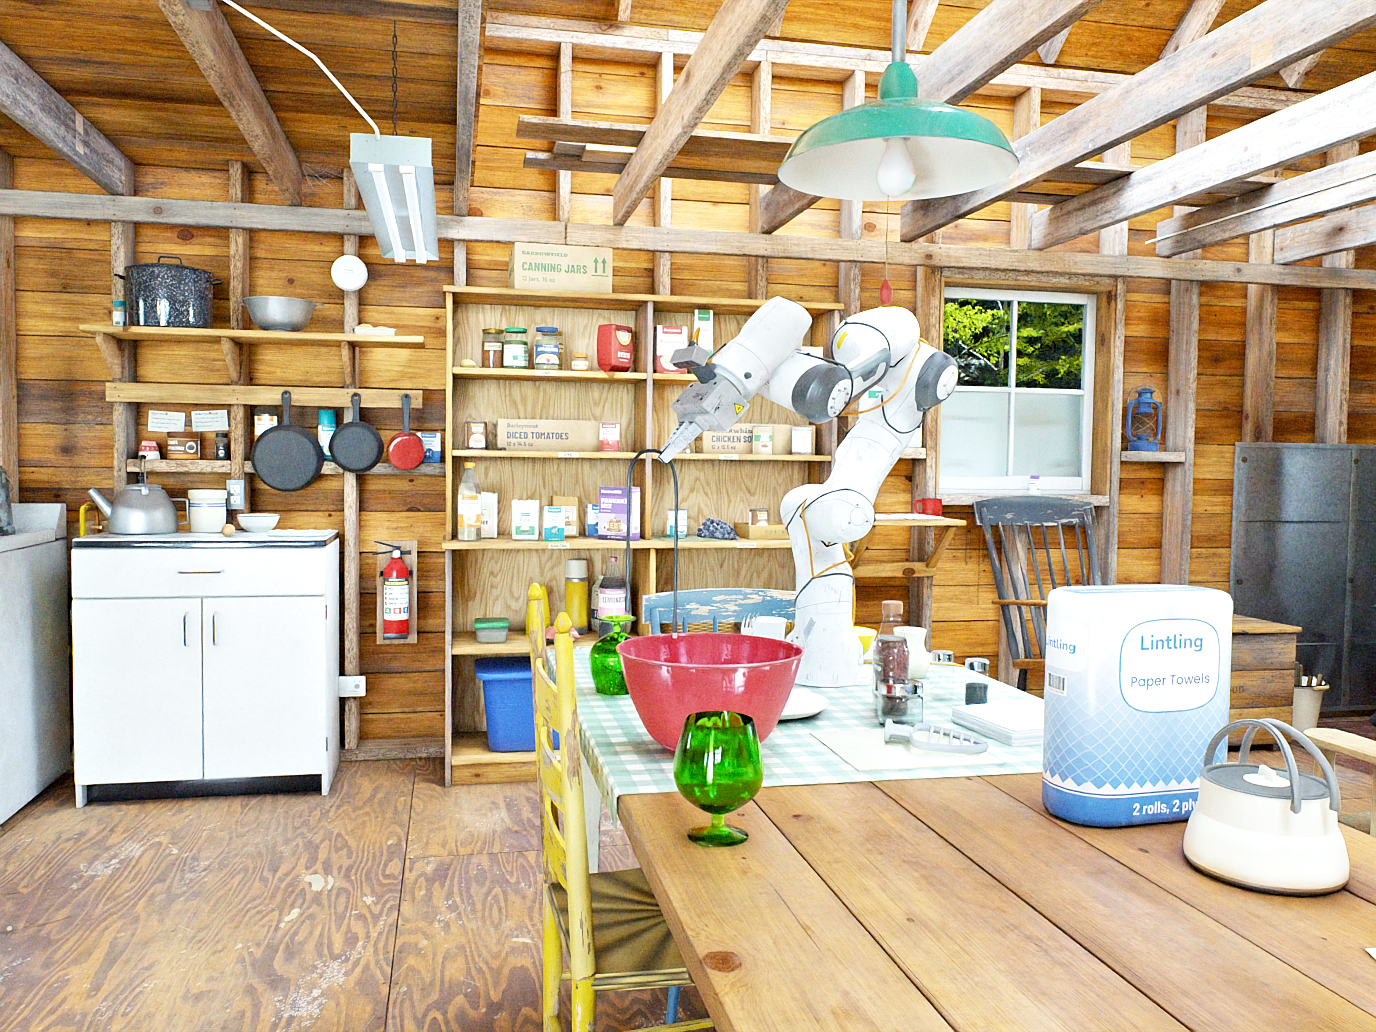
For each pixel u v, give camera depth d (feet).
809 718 5.918
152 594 11.645
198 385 12.905
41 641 11.873
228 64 8.802
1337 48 15.784
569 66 13.703
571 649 4.915
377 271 13.806
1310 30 7.685
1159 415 16.007
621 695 6.432
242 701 11.896
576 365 13.284
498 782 12.743
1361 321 16.969
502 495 13.773
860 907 3.427
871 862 3.814
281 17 8.674
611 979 5.025
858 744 5.355
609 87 14.311
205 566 11.744
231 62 8.921
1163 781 4.221
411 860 10.271
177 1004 7.529
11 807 11.075
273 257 13.535
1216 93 8.665
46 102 10.233
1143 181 12.699
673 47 13.967
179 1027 7.228
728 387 5.432
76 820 11.261
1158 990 2.908
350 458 13.232
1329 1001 2.860
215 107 10.962
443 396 14.060
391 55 9.470
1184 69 9.008
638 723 5.756
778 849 3.926
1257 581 16.133
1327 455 16.279
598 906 5.790
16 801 11.202
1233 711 14.491
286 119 11.324
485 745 13.187
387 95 10.521
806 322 5.704
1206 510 16.558
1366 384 17.050
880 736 5.517
